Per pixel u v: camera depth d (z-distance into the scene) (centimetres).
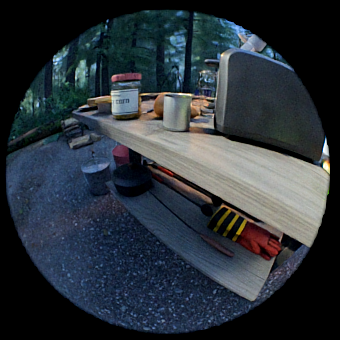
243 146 22.2
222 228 54.5
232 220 54.6
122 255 74.6
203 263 43.3
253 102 18.9
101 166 109.2
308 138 16.8
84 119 48.4
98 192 116.7
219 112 22.6
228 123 22.1
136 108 34.2
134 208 66.2
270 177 14.4
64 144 227.3
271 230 52.0
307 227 8.7
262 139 21.2
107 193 122.0
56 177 137.7
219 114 22.7
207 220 60.9
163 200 71.6
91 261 67.1
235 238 49.9
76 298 42.2
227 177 15.3
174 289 57.8
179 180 81.0
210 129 29.3
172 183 83.5
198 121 35.1
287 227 10.8
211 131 28.0
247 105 19.5
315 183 13.1
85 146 213.4
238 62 16.4
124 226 94.5
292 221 10.3
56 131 302.0
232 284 34.3
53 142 243.4
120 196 72.6
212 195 68.5
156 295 54.7
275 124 19.0
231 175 15.0
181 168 20.1
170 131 26.5
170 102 23.7
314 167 17.8
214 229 54.9
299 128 17.1
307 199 10.6
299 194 11.5
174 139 22.9
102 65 598.5
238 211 64.6
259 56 14.3
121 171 73.1
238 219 55.2
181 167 20.0
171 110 24.3
